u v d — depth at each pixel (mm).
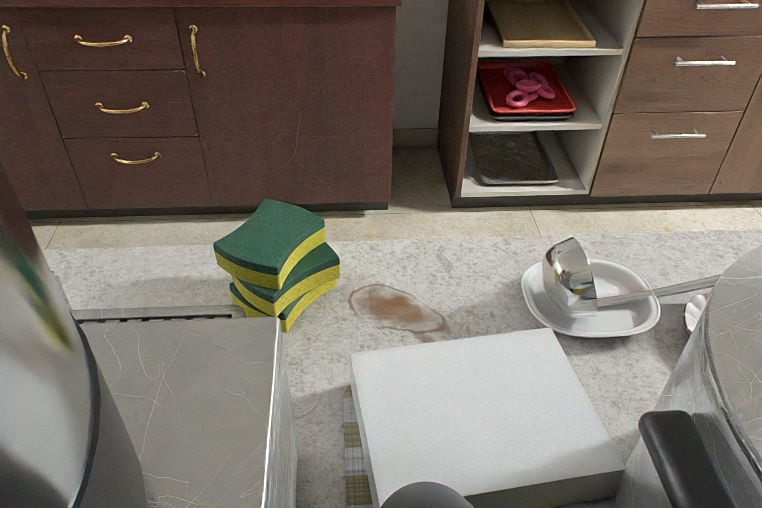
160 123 1853
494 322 611
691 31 1776
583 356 582
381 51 1753
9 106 1788
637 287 635
